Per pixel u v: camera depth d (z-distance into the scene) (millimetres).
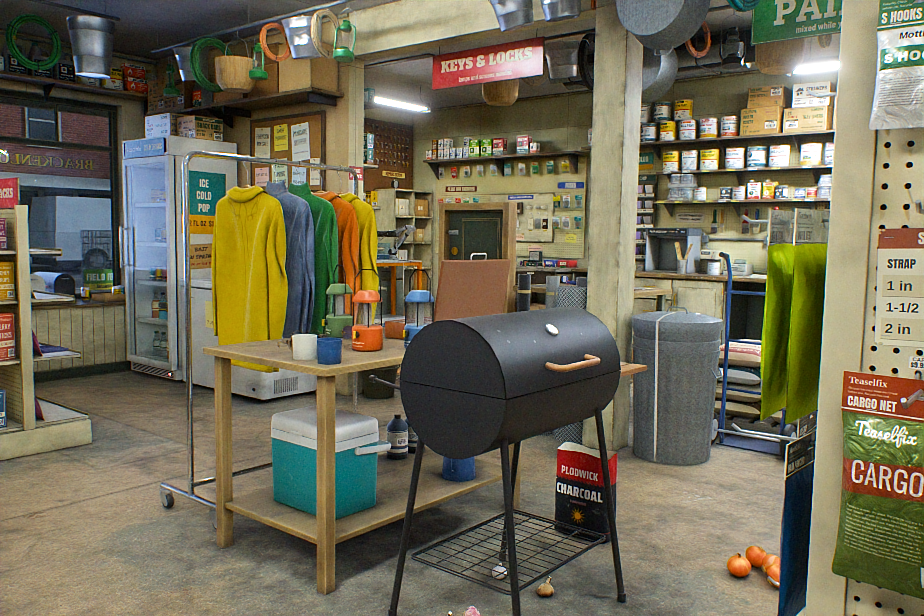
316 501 2843
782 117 6947
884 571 929
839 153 988
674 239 7790
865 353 987
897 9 905
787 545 1107
